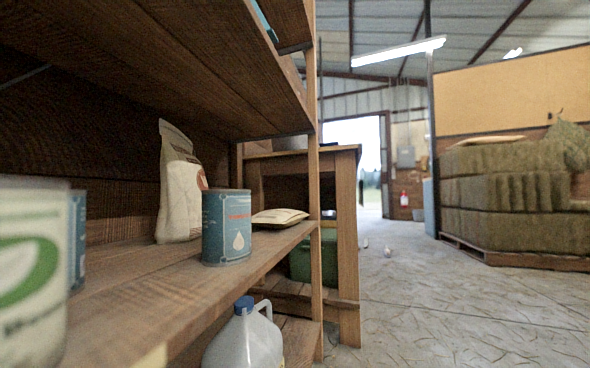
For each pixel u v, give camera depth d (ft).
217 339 1.229
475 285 4.005
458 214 6.572
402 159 13.881
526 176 4.872
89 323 0.461
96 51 0.992
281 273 3.382
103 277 0.734
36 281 0.308
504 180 5.000
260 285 2.895
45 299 0.321
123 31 0.877
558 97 6.861
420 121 13.917
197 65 1.113
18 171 0.982
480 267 4.966
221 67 1.134
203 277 0.715
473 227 5.719
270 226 1.621
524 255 4.804
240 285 0.675
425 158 13.709
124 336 0.415
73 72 1.150
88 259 0.962
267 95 1.459
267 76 1.228
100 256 1.009
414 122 14.039
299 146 2.985
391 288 3.960
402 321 2.922
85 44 0.946
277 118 1.893
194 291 0.609
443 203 7.482
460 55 11.287
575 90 6.726
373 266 5.191
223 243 0.821
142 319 0.472
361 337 2.619
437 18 9.622
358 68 15.063
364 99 15.396
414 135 14.021
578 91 6.701
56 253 0.343
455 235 6.812
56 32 0.875
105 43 0.943
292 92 1.424
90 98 1.262
